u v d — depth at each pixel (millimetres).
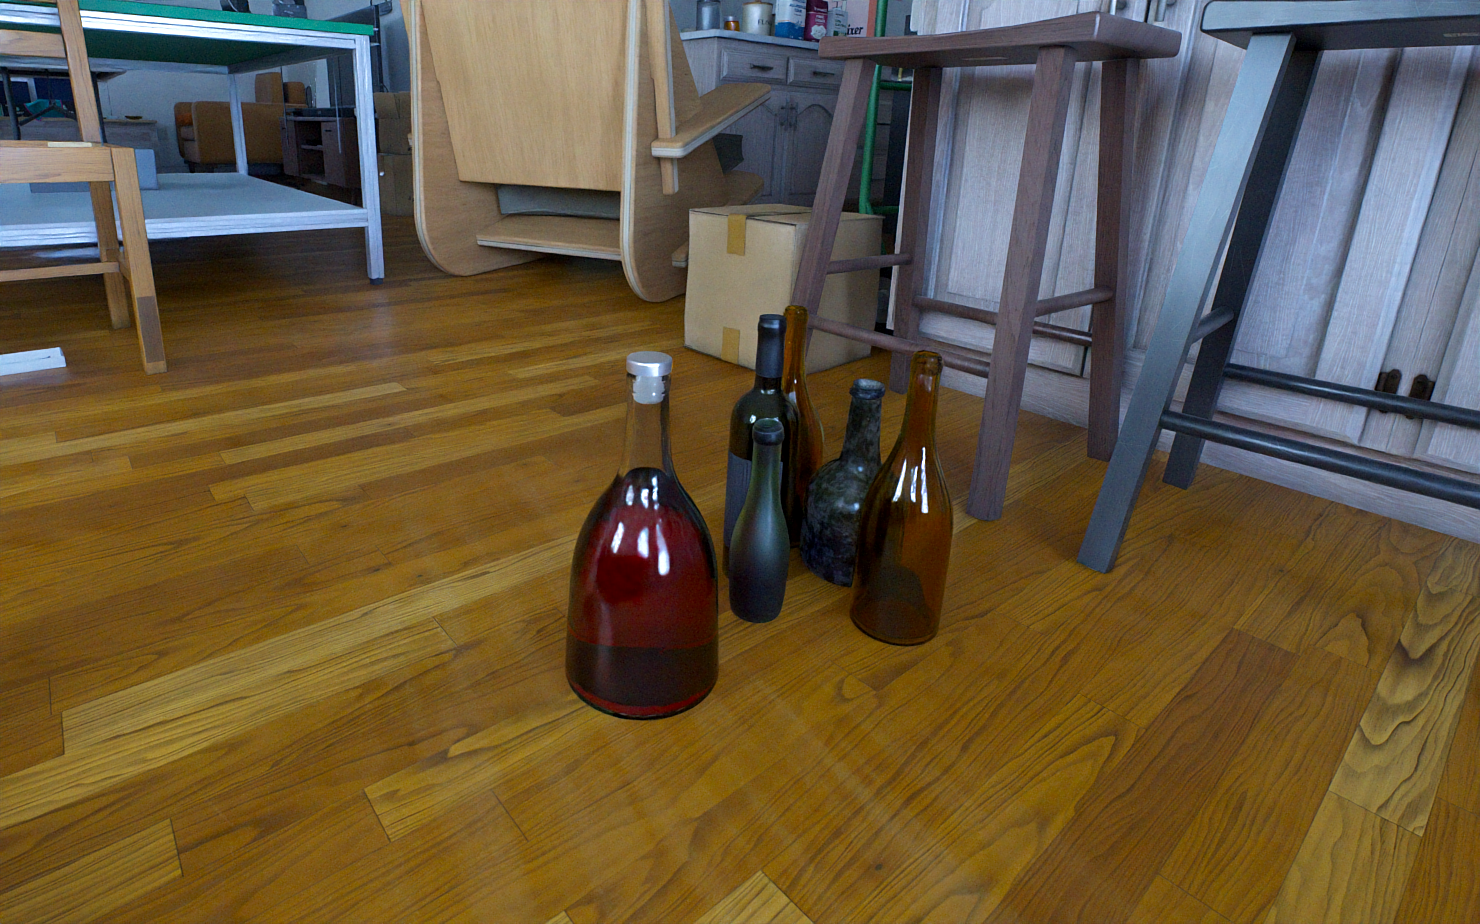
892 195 3434
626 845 531
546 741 621
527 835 536
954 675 710
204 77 6419
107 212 1693
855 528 813
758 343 794
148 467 1082
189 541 896
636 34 1864
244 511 970
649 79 1940
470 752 607
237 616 764
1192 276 808
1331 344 983
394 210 4044
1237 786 592
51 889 485
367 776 581
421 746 611
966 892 503
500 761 599
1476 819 562
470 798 565
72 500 982
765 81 3580
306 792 564
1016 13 1229
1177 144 1091
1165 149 1096
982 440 993
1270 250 1018
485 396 1412
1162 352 829
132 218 1395
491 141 2262
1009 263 965
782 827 548
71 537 896
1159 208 1120
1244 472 1159
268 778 575
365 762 593
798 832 545
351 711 645
